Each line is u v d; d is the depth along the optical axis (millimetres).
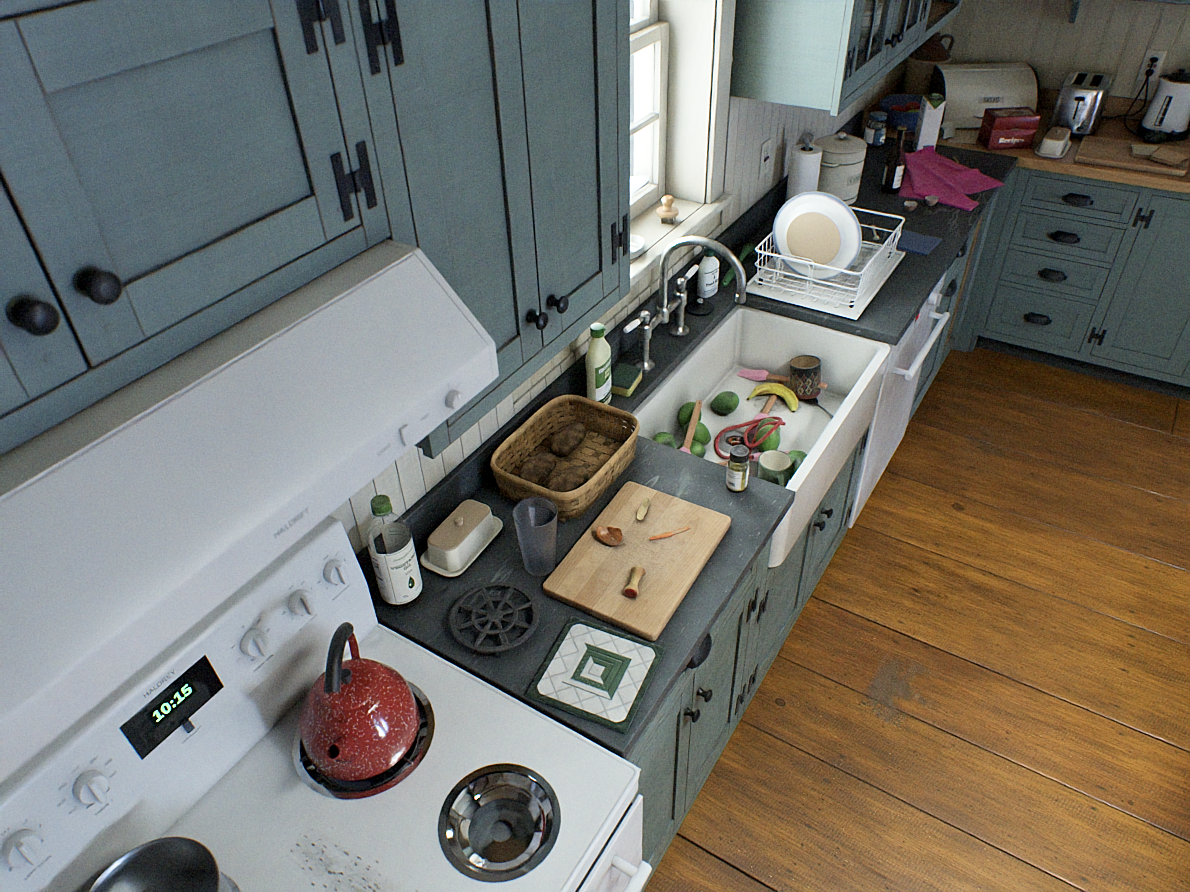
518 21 1119
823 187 3035
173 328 833
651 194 2551
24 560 689
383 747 1381
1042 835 2209
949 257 2733
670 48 2366
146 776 1293
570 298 1448
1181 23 3369
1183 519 3059
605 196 1439
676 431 2470
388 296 971
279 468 832
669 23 2329
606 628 1625
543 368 2083
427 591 1725
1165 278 3337
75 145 712
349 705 1362
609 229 1485
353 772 1383
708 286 2570
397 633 1648
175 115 776
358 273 974
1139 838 2194
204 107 797
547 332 1419
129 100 737
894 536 3050
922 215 2979
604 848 1389
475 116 1114
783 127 2893
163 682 1287
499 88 1126
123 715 1245
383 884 1283
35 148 681
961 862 2164
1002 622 2738
